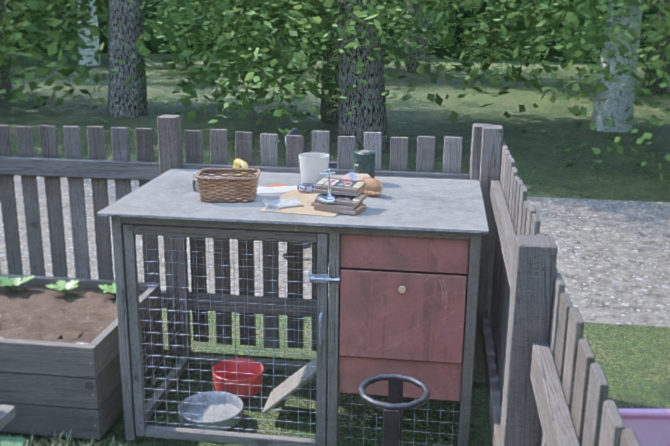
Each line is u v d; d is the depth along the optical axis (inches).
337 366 122.97
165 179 142.51
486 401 148.26
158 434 130.70
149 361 152.66
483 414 143.53
